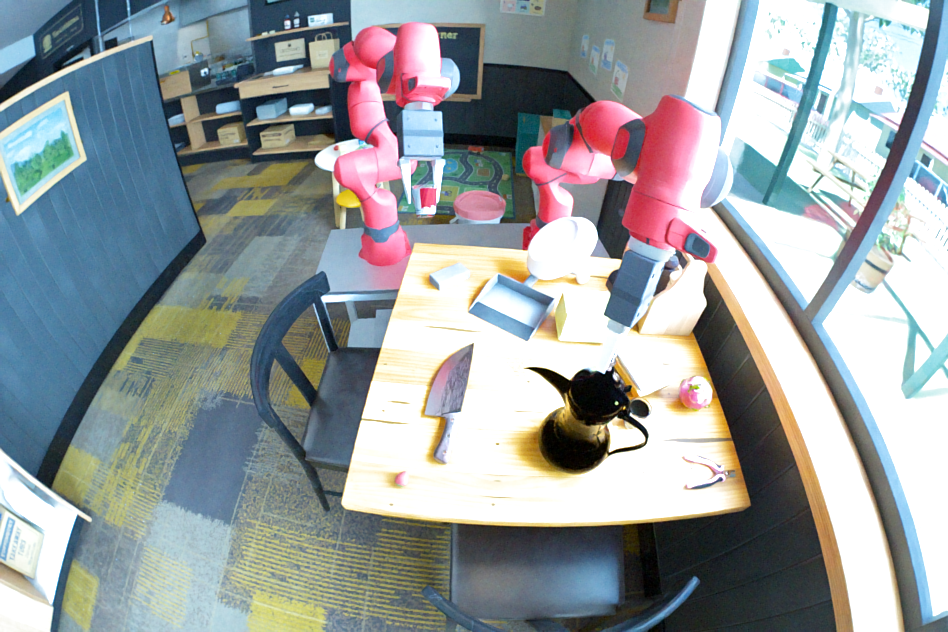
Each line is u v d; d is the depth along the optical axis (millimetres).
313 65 2993
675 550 978
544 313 937
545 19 2908
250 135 3285
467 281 1053
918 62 288
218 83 2949
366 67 926
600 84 2161
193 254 2261
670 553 1002
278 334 925
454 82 743
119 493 1068
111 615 683
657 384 777
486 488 649
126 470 1154
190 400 1480
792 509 560
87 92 1001
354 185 1050
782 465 623
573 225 966
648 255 440
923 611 214
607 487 658
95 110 1105
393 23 2949
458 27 2973
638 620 491
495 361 860
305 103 3471
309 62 3169
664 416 775
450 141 3842
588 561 786
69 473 1031
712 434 742
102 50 2347
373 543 1176
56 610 531
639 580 1114
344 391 1090
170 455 1265
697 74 1037
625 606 662
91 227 1294
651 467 688
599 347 910
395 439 705
